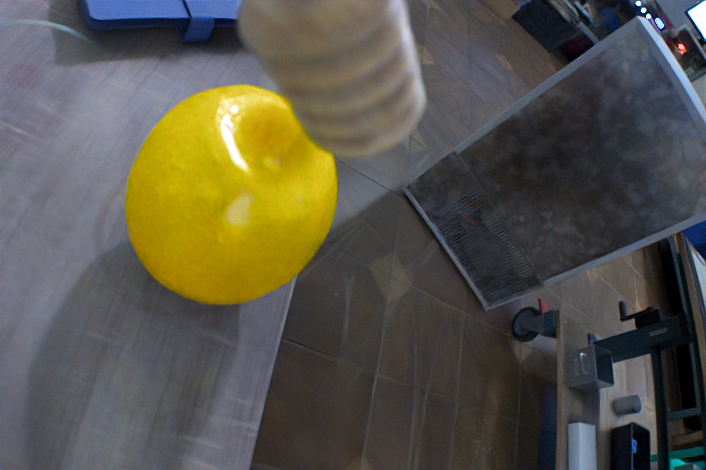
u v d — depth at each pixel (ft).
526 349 4.962
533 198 3.696
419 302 4.230
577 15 8.862
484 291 4.648
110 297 0.455
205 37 0.620
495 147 3.674
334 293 3.716
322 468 3.132
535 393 4.808
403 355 3.909
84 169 0.478
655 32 3.029
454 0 7.515
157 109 0.561
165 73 0.586
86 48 0.521
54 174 0.454
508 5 8.235
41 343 0.396
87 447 0.391
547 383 5.001
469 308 4.611
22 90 0.452
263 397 0.522
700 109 2.731
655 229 3.119
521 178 3.672
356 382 3.547
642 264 8.338
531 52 8.865
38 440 0.364
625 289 7.317
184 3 0.576
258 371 0.529
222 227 0.332
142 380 0.448
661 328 3.851
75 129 0.484
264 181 0.334
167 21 0.582
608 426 4.256
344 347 3.596
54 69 0.485
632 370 6.526
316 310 3.563
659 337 3.835
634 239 3.278
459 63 6.497
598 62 2.771
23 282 0.402
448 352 4.231
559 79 3.026
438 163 4.108
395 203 4.497
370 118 0.191
